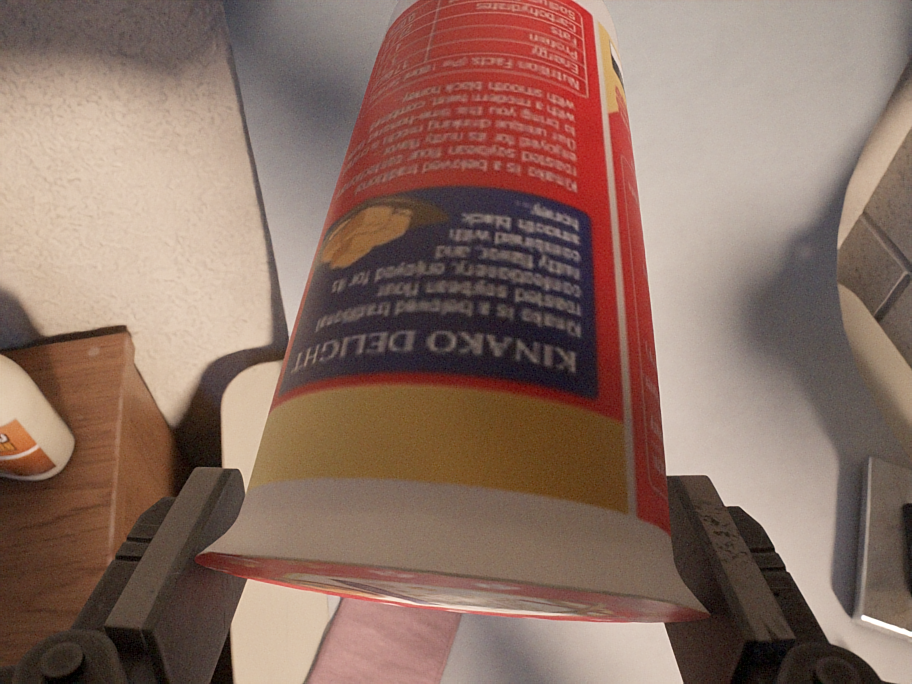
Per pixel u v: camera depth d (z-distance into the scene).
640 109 0.453
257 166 0.423
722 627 0.080
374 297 0.082
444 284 0.080
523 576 0.061
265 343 0.604
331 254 0.094
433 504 0.067
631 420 0.080
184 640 0.084
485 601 0.087
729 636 0.078
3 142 0.394
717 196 0.530
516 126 0.093
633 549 0.071
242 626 0.435
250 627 0.434
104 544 0.416
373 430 0.073
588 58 0.107
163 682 0.079
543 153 0.091
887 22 0.431
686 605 0.070
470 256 0.082
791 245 0.570
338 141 0.423
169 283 0.522
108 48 0.367
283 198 0.447
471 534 0.064
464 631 0.437
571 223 0.087
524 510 0.067
